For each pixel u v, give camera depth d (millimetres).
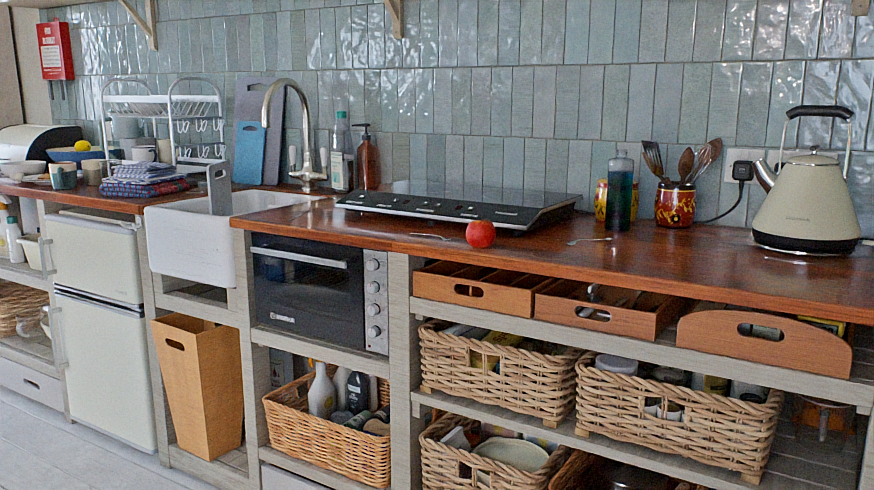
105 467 2259
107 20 2891
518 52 1918
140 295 2152
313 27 2298
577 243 1518
